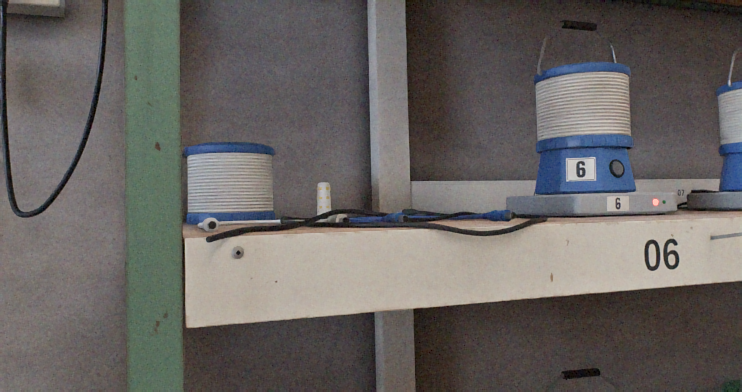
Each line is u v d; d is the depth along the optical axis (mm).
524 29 881
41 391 651
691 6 967
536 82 596
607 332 907
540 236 399
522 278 393
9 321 644
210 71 726
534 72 884
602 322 905
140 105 320
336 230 359
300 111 762
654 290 941
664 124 961
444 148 829
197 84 720
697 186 925
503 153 860
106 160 683
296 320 749
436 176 824
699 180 928
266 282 337
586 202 520
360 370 775
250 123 740
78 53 679
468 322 830
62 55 673
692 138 979
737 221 459
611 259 417
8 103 653
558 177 561
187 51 718
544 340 869
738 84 654
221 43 732
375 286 359
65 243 666
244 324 728
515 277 391
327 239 350
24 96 659
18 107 656
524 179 870
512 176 864
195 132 717
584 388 888
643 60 952
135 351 314
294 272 343
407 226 375
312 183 763
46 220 660
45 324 656
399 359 750
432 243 372
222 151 576
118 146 688
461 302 377
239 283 332
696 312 967
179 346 321
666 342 944
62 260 664
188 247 324
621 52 938
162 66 324
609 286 416
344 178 778
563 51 902
